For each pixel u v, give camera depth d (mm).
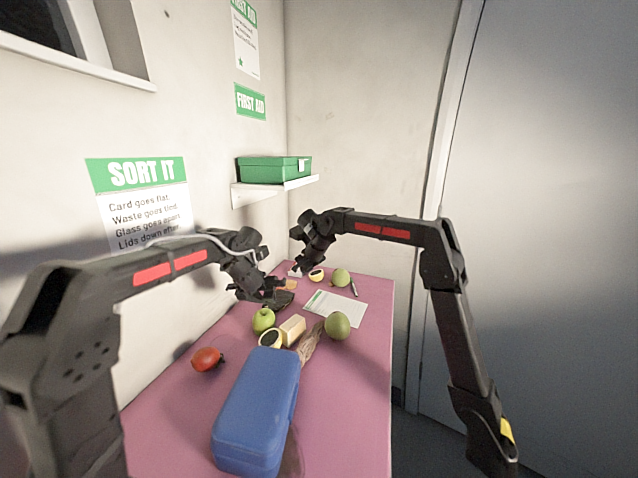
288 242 1348
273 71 1039
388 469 482
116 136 512
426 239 441
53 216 442
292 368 577
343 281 993
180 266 375
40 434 275
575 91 813
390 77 972
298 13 1055
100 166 491
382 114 1012
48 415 260
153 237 599
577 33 792
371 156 1067
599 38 782
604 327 929
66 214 455
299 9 1050
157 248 357
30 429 280
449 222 475
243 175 838
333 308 898
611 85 791
